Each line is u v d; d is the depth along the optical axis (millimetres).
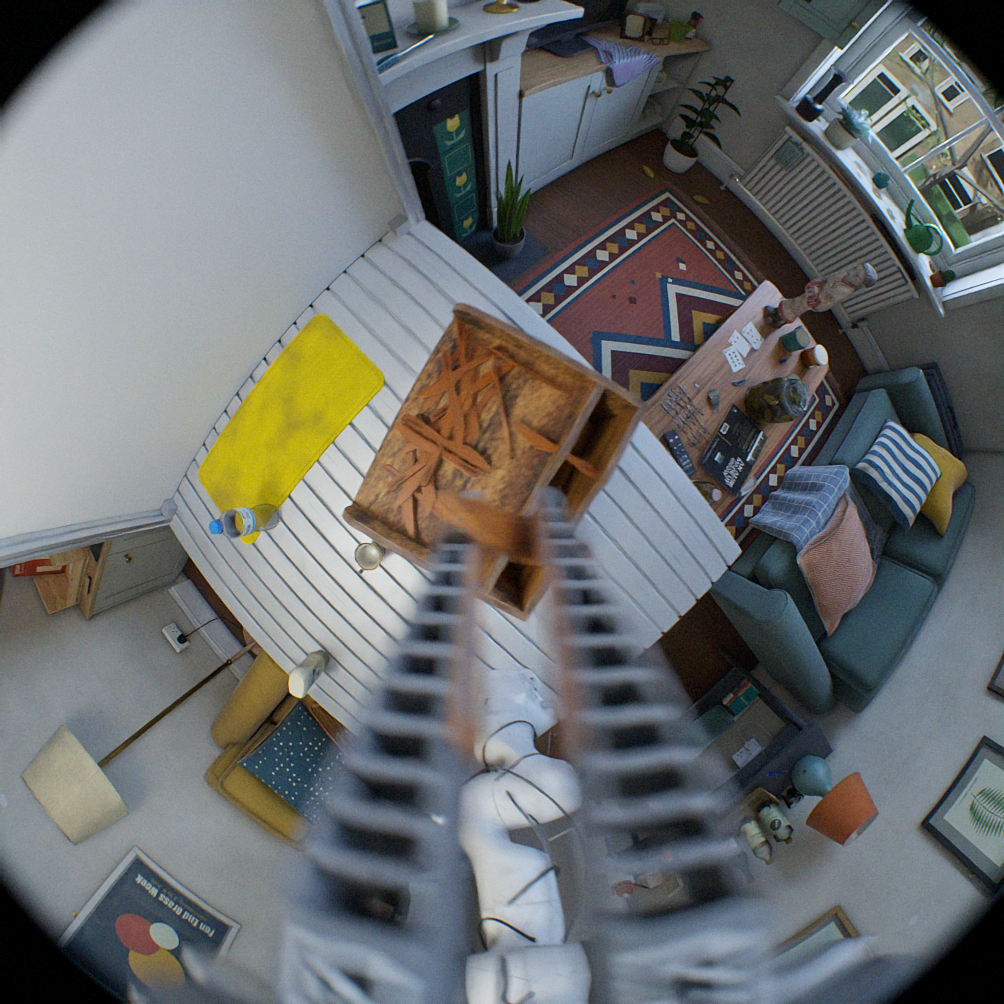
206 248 367
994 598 534
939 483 860
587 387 533
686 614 1648
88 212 139
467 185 1103
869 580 1038
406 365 746
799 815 791
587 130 1085
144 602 1227
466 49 452
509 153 997
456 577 89
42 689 439
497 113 755
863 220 833
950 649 664
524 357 531
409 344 731
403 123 639
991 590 567
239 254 437
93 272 209
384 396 740
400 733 51
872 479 1039
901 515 930
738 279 1493
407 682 59
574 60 668
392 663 63
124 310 305
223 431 737
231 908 453
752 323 1088
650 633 792
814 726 872
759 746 1244
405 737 52
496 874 318
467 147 893
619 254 1485
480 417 538
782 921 406
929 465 851
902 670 857
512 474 546
